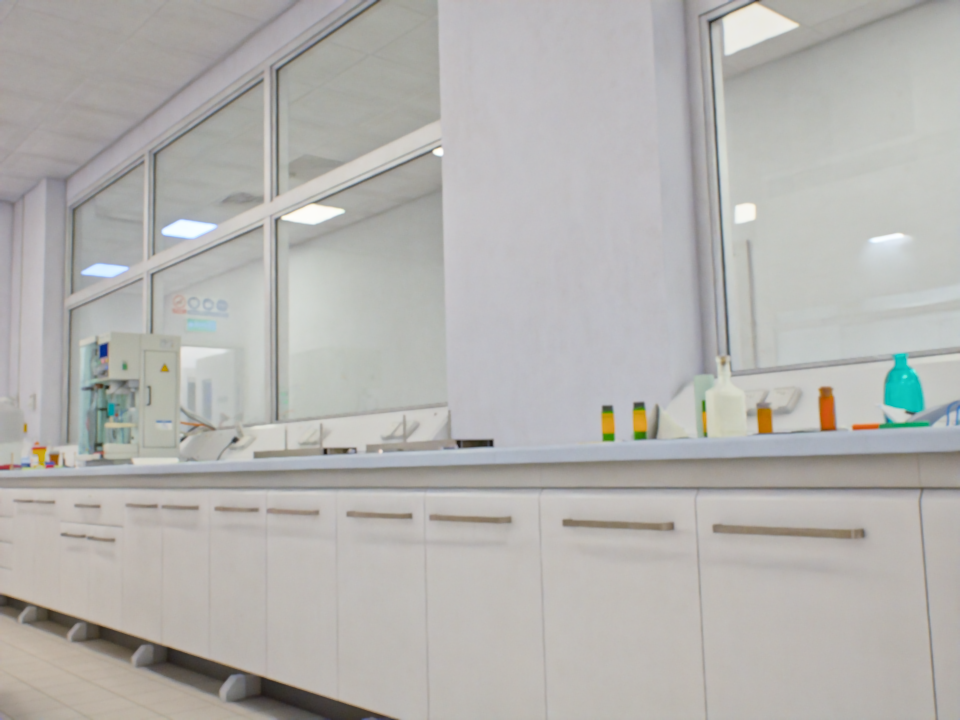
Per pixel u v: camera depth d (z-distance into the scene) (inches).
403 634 102.86
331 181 181.58
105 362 183.70
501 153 133.95
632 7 116.53
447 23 145.22
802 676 66.80
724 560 72.21
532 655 87.52
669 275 111.06
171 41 211.97
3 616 230.58
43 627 212.08
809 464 67.58
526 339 127.99
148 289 250.98
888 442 61.54
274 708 134.29
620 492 80.87
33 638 198.02
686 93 117.01
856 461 64.91
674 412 106.28
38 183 311.00
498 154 134.43
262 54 206.23
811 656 66.36
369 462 107.13
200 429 221.82
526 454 87.53
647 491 78.72
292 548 122.01
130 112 252.90
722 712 71.65
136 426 184.85
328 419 169.87
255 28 206.86
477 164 137.91
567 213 123.28
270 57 203.62
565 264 123.07
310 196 187.42
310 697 131.73
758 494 70.54
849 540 64.67
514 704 89.01
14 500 216.43
